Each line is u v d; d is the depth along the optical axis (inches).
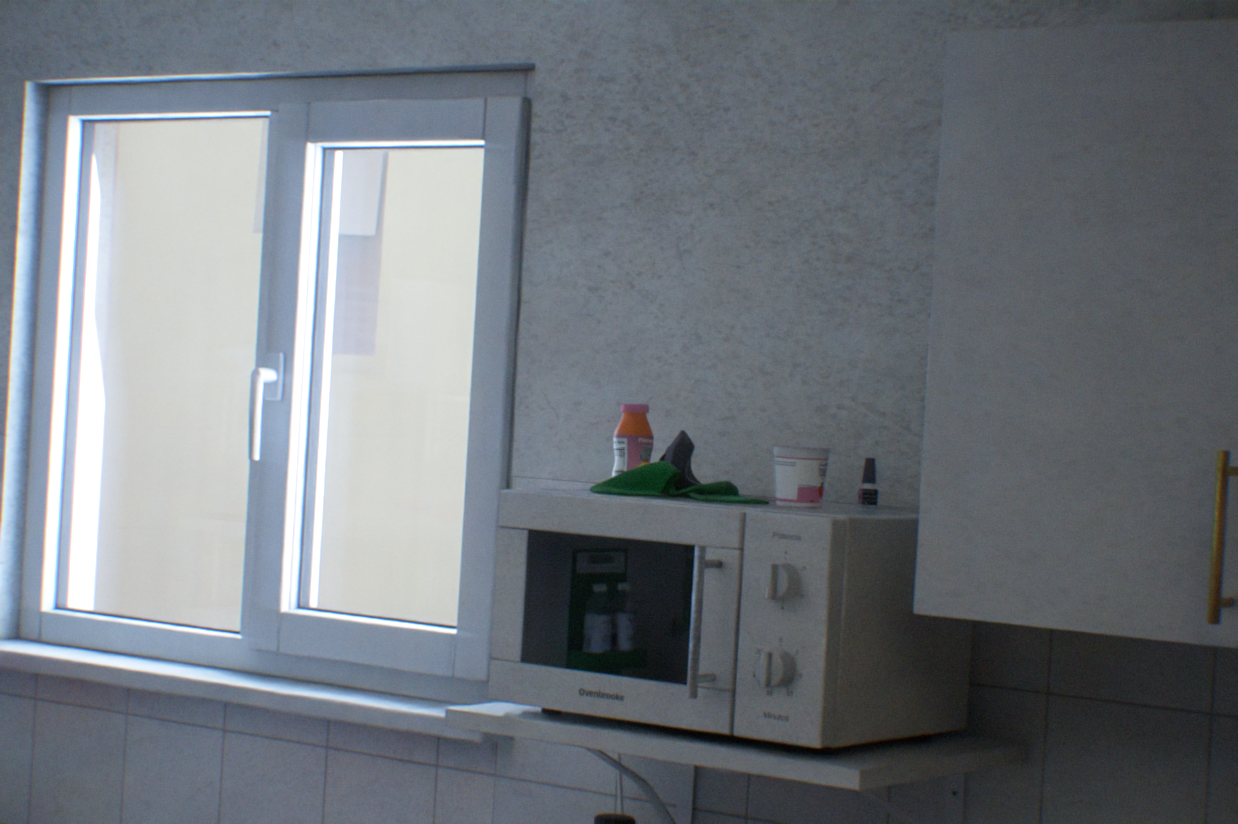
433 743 139.63
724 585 111.47
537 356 136.27
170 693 147.49
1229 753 113.43
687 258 130.89
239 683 144.83
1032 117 106.23
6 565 160.67
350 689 144.99
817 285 126.37
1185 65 102.40
